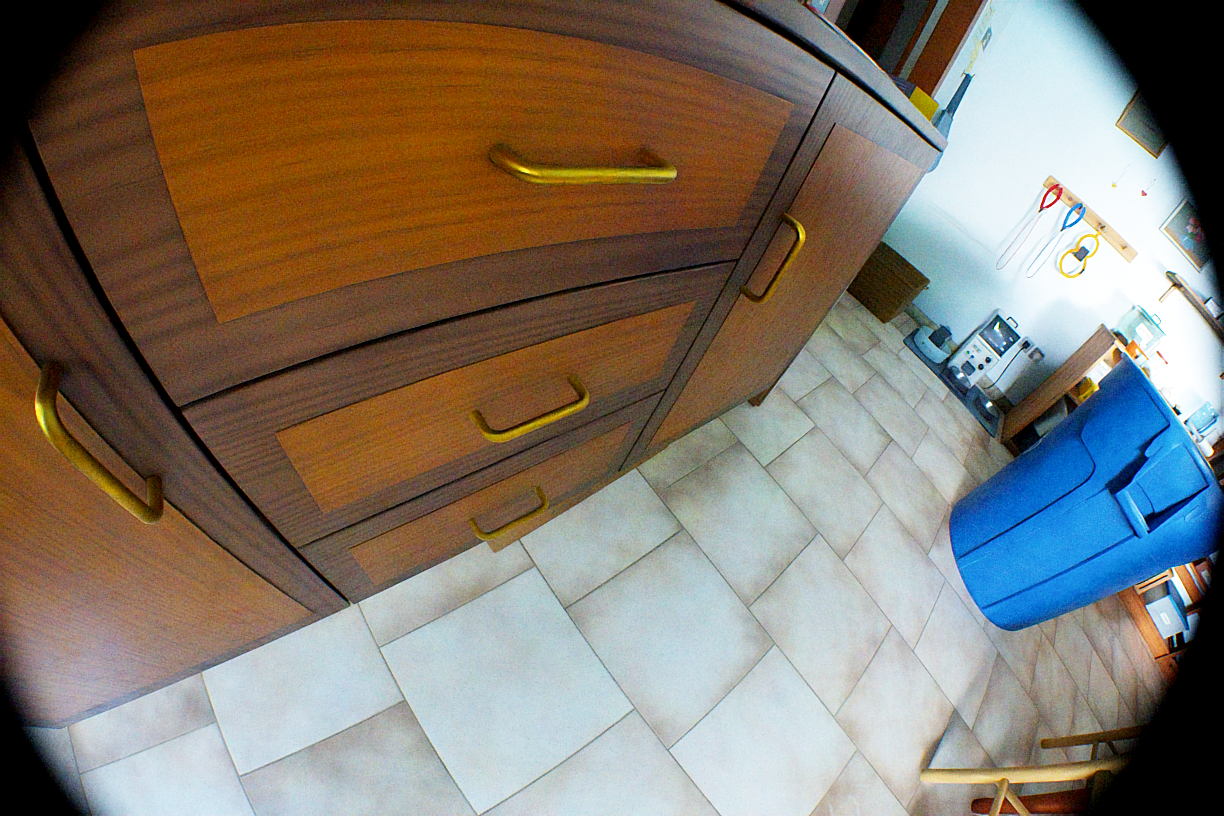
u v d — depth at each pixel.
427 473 0.389
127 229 0.104
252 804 0.395
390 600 0.677
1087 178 1.067
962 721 0.713
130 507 0.150
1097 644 0.947
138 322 0.131
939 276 1.926
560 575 0.789
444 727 0.570
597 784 0.562
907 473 1.237
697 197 0.306
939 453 1.369
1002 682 0.796
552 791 0.542
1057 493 0.739
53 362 0.106
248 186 0.128
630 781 0.574
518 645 0.688
